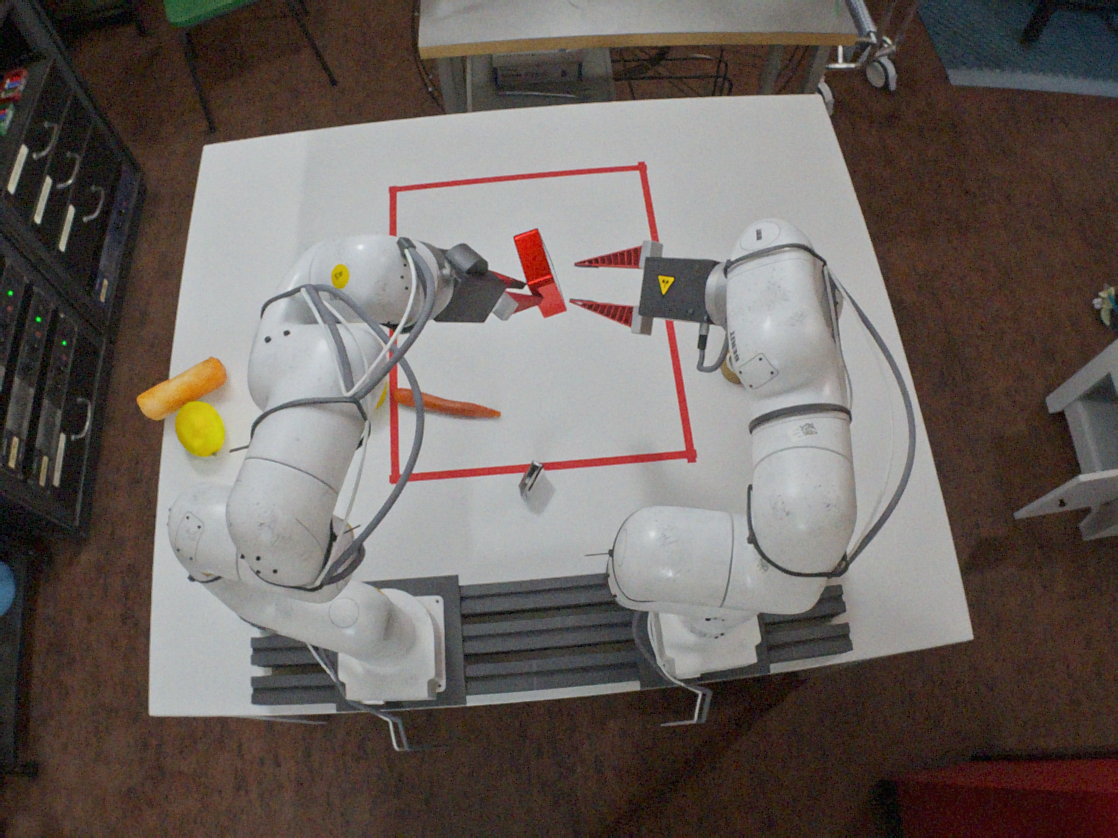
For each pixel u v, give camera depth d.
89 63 2.755
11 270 1.701
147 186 2.489
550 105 1.883
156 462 2.105
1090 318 2.270
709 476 1.206
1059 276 2.330
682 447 1.225
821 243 1.371
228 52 2.734
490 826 1.748
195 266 1.364
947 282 2.317
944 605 1.121
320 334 0.624
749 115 1.489
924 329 2.253
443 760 1.809
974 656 1.882
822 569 0.587
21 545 1.853
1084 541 1.992
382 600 0.838
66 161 1.948
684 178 1.427
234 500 0.566
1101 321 2.266
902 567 1.146
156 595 1.134
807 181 1.426
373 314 0.662
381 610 0.825
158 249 2.385
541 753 1.815
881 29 2.217
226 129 2.577
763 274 0.647
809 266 0.647
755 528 0.603
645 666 1.053
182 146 2.554
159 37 2.791
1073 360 2.212
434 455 1.222
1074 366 2.204
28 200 1.769
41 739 1.797
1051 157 2.529
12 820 1.706
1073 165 2.518
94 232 2.112
